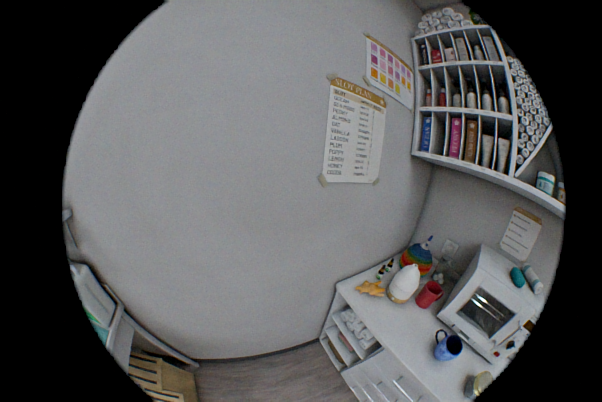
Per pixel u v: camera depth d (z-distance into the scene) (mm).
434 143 415
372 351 425
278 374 572
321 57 234
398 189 525
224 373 456
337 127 324
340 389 471
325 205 395
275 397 381
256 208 316
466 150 294
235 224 306
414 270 418
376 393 253
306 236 406
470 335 161
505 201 264
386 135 401
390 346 279
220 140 231
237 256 335
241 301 396
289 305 506
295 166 320
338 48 234
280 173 312
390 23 218
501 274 164
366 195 451
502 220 279
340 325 582
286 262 411
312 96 271
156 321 247
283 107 258
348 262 549
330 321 705
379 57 279
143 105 111
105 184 99
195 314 330
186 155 208
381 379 266
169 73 114
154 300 236
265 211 328
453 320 247
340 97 296
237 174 272
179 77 132
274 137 277
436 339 237
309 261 450
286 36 180
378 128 376
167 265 246
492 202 330
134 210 169
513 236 215
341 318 623
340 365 618
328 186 377
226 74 179
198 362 445
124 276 161
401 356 235
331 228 436
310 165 335
